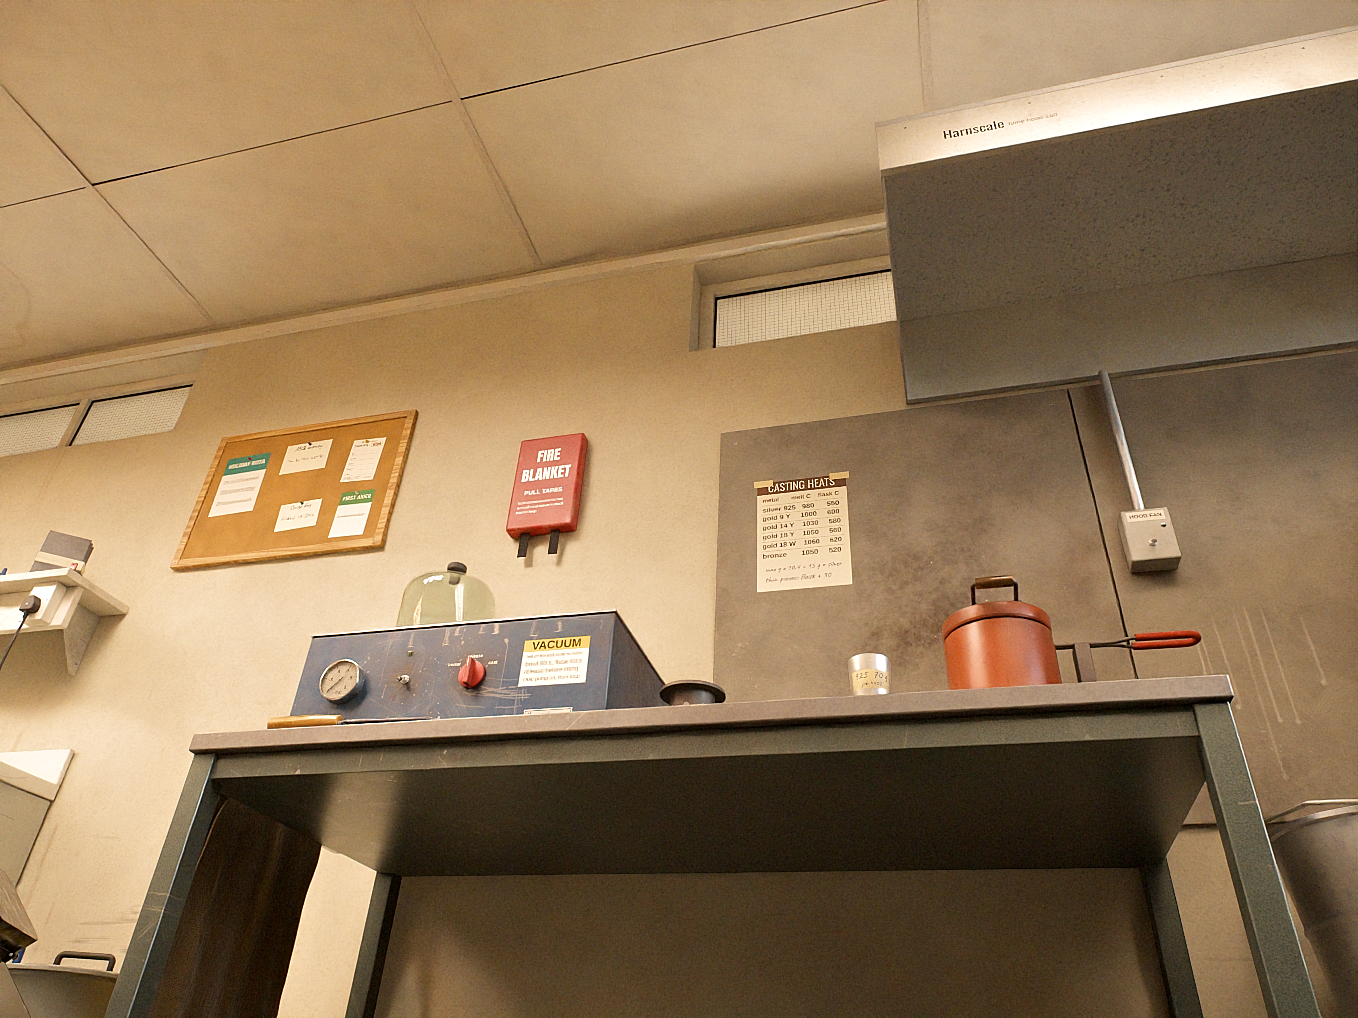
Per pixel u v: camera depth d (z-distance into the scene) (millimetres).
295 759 1472
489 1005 1804
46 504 3020
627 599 2233
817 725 1279
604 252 2947
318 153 2705
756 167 2664
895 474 2215
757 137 2587
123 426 3323
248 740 1493
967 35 2326
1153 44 2319
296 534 2628
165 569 2708
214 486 2833
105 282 3164
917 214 2185
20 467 3168
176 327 3323
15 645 2698
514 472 2557
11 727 2527
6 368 3539
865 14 2298
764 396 2472
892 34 2335
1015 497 2097
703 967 1741
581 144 2634
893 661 1960
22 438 3446
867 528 2154
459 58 2448
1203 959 1547
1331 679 1719
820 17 2309
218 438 2975
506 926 1879
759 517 2249
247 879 1665
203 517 2769
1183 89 1824
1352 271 2180
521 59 2440
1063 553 1993
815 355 2504
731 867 1767
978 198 2141
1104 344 2250
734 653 2067
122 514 2893
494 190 2778
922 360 2370
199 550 2696
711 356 2603
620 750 1335
